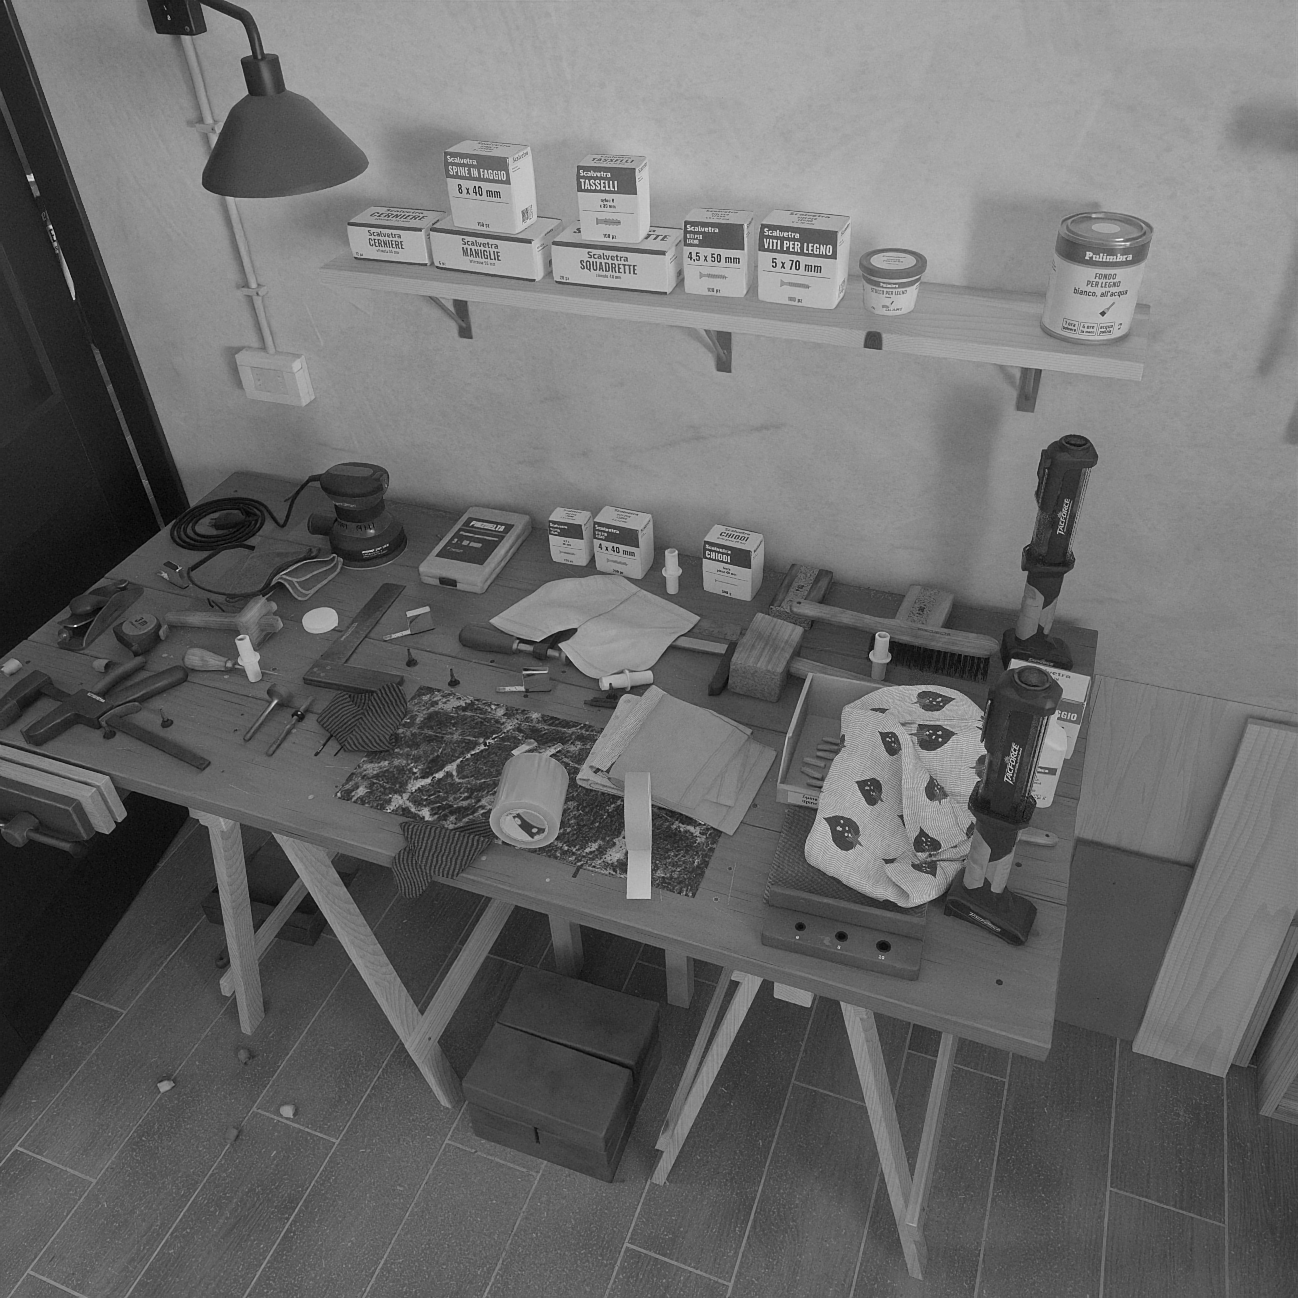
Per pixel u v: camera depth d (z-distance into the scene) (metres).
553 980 1.941
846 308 1.383
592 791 1.414
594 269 1.446
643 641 1.622
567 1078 1.800
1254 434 1.409
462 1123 1.921
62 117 1.768
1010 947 1.214
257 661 1.585
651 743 1.426
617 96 1.432
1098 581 1.611
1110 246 1.206
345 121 1.594
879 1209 1.783
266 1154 1.893
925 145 1.341
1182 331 1.363
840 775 1.340
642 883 1.298
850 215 1.422
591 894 1.292
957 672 1.561
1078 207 1.318
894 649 1.592
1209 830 1.720
